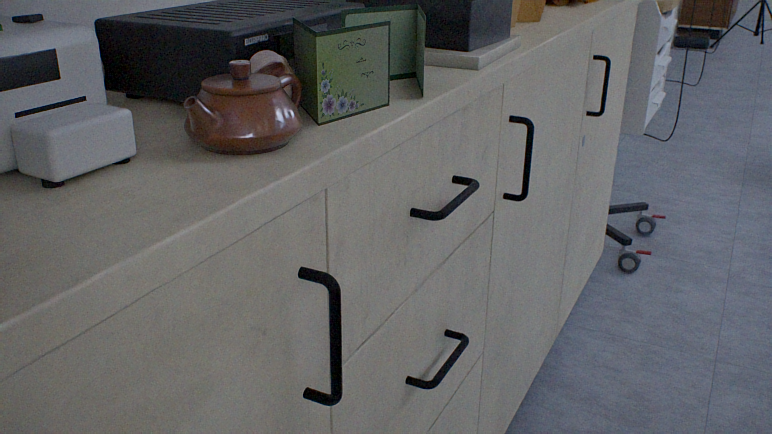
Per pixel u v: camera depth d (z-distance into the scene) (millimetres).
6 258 427
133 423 476
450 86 865
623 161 3487
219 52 699
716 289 2301
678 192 3105
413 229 850
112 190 532
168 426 509
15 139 532
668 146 3723
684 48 6492
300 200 588
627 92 2207
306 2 912
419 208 855
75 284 399
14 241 449
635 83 2188
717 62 5887
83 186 539
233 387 573
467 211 1018
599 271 2407
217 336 541
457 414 1168
